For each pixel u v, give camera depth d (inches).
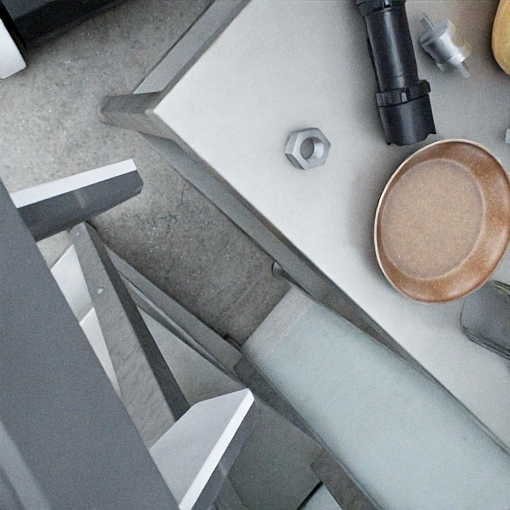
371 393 39.52
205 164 19.34
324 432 40.29
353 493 32.75
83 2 38.12
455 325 23.76
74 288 44.51
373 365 41.12
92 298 30.86
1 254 3.79
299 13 19.08
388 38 18.85
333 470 34.85
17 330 3.70
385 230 21.59
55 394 3.77
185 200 50.72
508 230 22.56
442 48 19.93
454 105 21.65
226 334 54.39
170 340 31.79
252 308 54.86
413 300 21.62
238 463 34.75
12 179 45.96
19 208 4.63
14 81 44.60
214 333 48.98
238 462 34.73
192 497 5.14
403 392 37.59
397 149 21.26
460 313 23.72
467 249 22.97
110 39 46.16
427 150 20.87
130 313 26.63
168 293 51.94
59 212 5.02
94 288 31.80
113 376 31.18
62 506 3.54
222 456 5.77
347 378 42.15
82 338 4.10
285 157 19.95
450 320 23.63
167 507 4.21
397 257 22.00
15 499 3.43
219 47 18.49
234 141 19.26
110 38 46.14
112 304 27.89
